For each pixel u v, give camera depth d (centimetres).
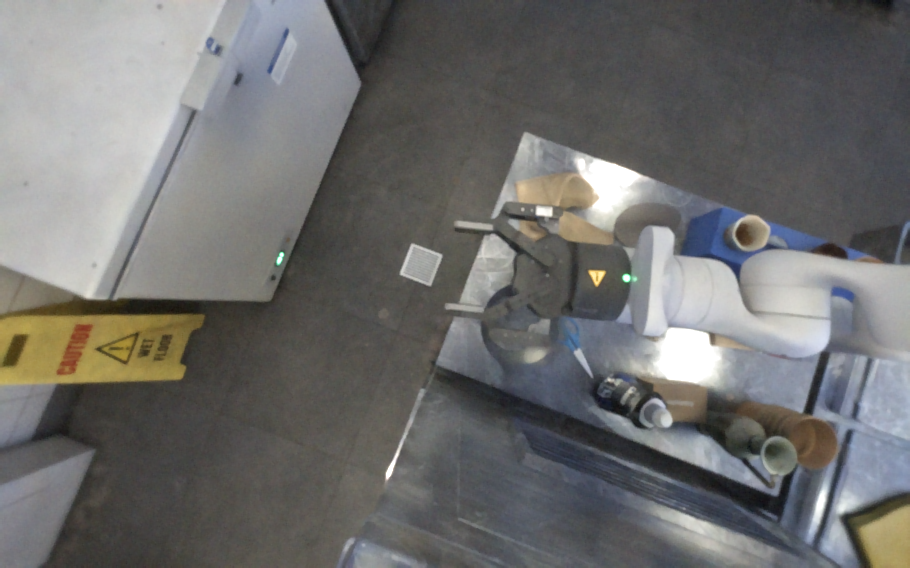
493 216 83.6
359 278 171.4
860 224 174.7
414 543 27.2
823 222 174.7
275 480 164.5
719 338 80.5
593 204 83.7
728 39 181.3
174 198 97.0
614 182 84.3
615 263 34.4
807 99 179.2
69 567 161.3
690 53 180.6
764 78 179.8
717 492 80.3
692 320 35.3
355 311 170.3
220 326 169.4
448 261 172.3
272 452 165.4
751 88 179.4
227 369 168.0
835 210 175.1
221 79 90.4
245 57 102.5
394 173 175.3
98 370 135.5
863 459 77.0
